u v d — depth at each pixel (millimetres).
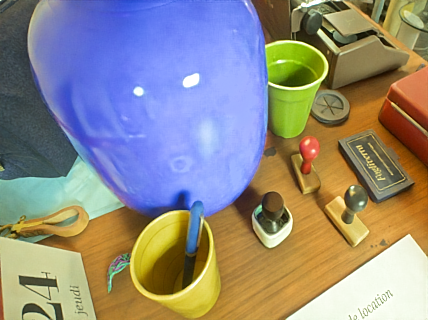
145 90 186
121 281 315
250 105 249
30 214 359
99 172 242
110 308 298
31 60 199
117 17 183
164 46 187
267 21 611
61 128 218
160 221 251
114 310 297
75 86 183
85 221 348
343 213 348
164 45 187
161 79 187
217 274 276
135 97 186
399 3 1919
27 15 366
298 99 379
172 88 191
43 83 194
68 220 356
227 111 225
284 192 395
